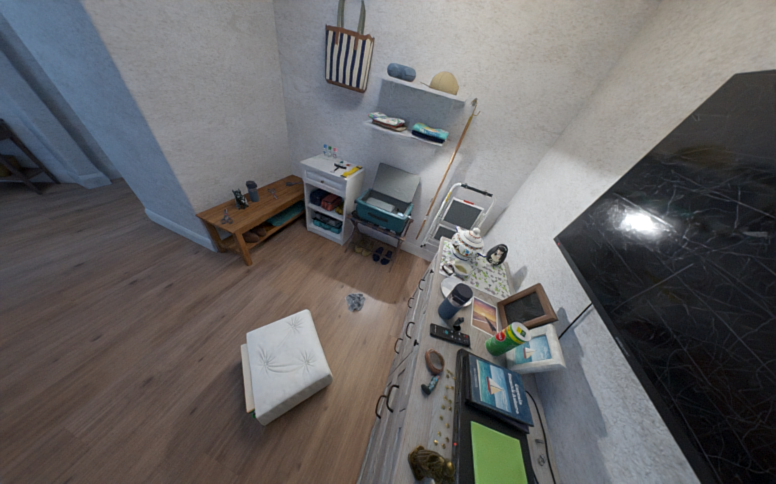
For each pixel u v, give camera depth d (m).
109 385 1.042
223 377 1.165
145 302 1.372
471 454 0.503
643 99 0.794
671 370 0.367
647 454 0.421
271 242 2.038
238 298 1.532
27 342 1.097
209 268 1.669
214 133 1.429
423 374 0.659
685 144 0.494
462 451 0.504
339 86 1.507
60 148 1.811
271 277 1.732
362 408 1.196
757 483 0.258
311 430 1.079
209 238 1.715
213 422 1.024
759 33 0.526
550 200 1.118
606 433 0.496
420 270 2.204
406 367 0.895
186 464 0.909
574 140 1.130
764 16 0.531
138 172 1.473
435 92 1.218
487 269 1.156
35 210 1.724
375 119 1.377
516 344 0.672
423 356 0.704
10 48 1.509
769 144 0.364
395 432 0.673
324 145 1.886
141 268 1.544
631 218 0.547
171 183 1.392
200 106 1.293
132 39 0.950
